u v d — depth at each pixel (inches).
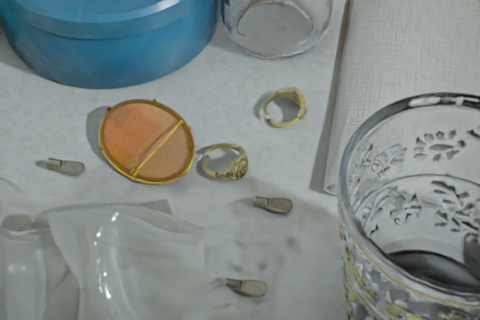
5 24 19.20
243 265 16.26
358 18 20.10
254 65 19.48
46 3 17.73
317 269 16.21
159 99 18.84
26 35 18.52
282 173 17.60
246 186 17.40
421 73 18.96
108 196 17.24
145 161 17.45
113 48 18.09
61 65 18.62
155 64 18.76
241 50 19.77
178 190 17.33
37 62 18.94
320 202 17.16
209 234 16.69
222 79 19.21
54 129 18.31
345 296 14.48
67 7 17.66
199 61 19.55
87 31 17.70
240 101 18.81
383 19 19.89
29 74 19.29
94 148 17.99
